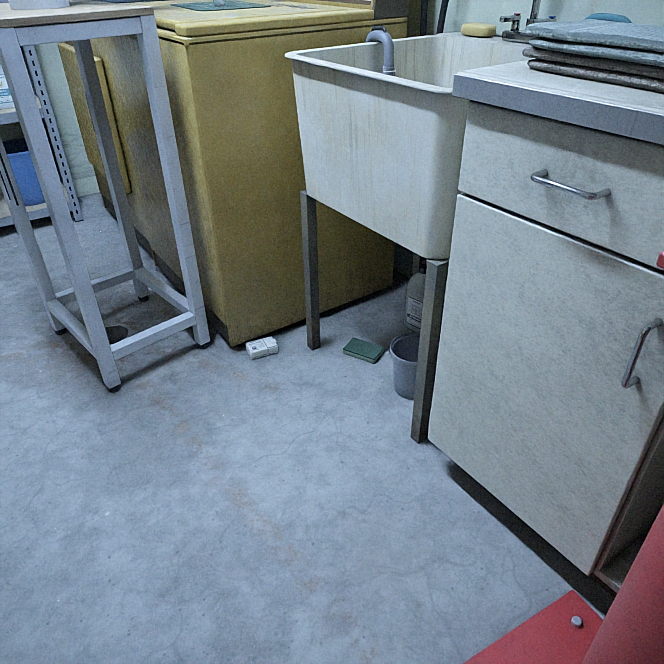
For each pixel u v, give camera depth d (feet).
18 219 5.325
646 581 1.875
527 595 3.580
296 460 4.560
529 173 2.725
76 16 3.796
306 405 5.109
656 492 3.219
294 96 4.804
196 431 4.855
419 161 3.460
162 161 4.748
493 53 4.560
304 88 4.210
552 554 3.818
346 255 6.042
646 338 2.507
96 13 3.871
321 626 3.437
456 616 3.475
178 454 4.636
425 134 3.326
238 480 4.397
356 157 3.996
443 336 3.714
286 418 4.971
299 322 6.251
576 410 2.983
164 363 5.667
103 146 5.590
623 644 2.039
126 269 6.413
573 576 3.683
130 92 5.578
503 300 3.153
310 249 5.143
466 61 4.803
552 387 3.069
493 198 2.964
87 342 5.219
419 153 3.433
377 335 6.016
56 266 7.473
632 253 2.426
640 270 2.423
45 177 4.083
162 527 4.049
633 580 1.969
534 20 4.161
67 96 8.816
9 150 8.501
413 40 4.833
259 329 5.819
